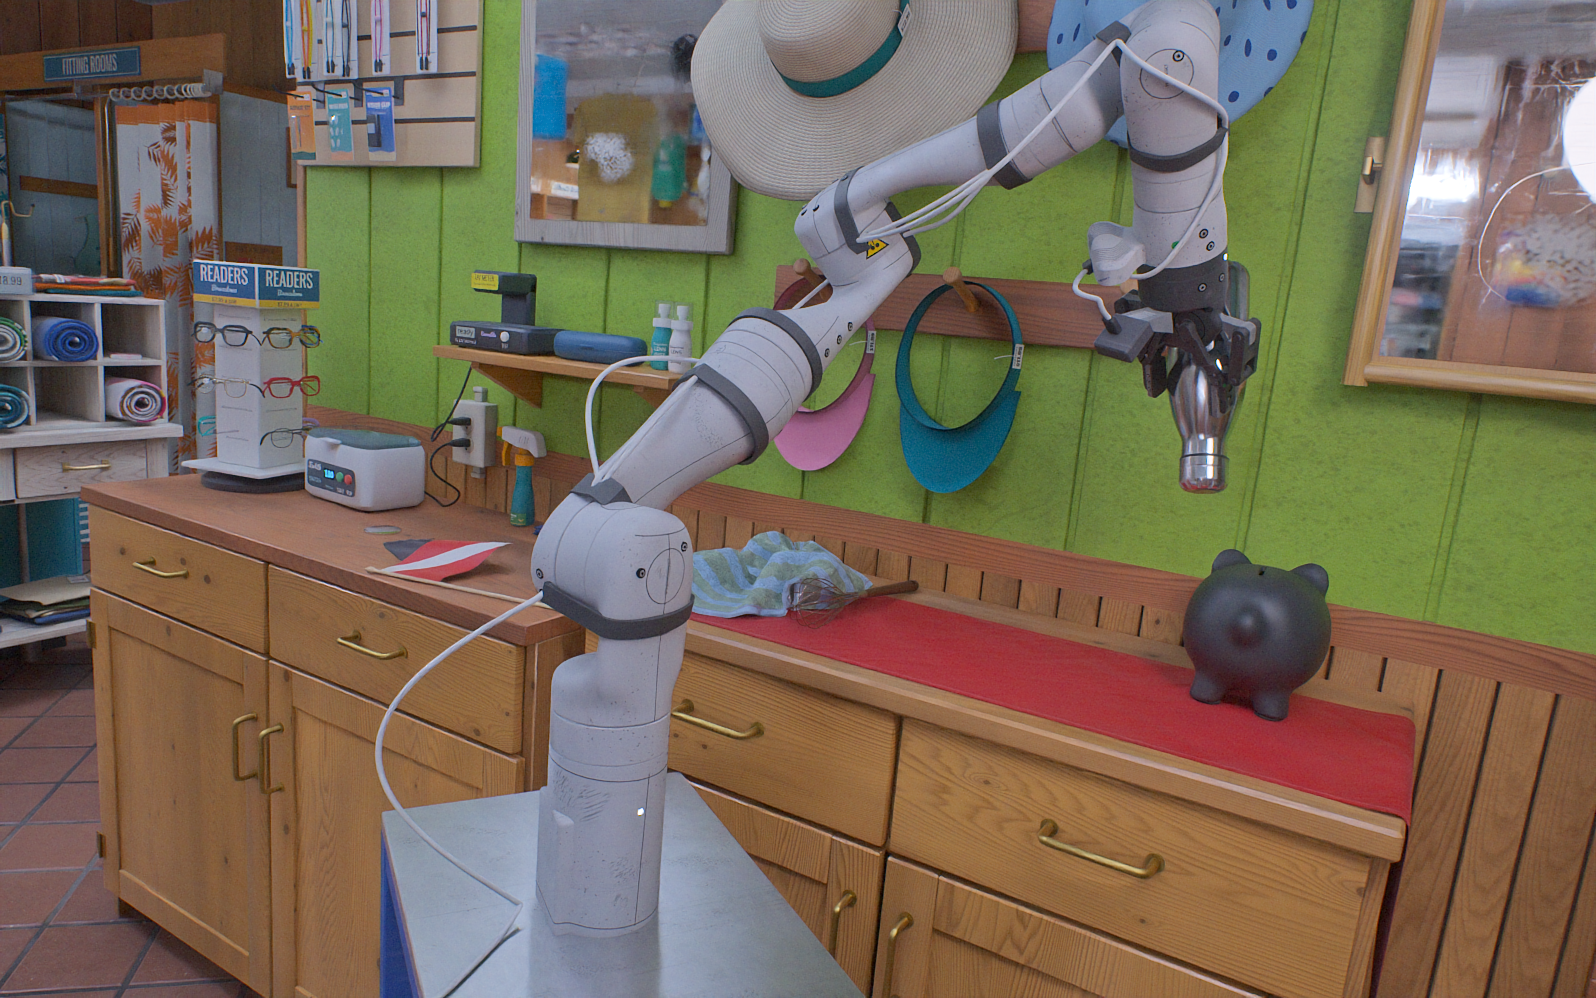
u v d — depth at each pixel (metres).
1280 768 0.959
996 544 1.428
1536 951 1.152
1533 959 1.155
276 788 1.636
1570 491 1.087
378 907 1.557
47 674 3.149
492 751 1.374
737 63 1.374
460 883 0.855
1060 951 1.031
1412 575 1.171
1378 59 1.129
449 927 0.797
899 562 1.509
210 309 4.687
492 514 1.899
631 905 0.804
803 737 1.163
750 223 1.572
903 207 1.439
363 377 2.094
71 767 2.607
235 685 1.690
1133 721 1.044
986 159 0.878
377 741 0.763
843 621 1.293
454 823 0.948
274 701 1.626
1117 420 1.321
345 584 1.491
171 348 4.869
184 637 1.745
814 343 0.896
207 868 1.808
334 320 2.120
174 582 1.740
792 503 1.594
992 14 1.283
